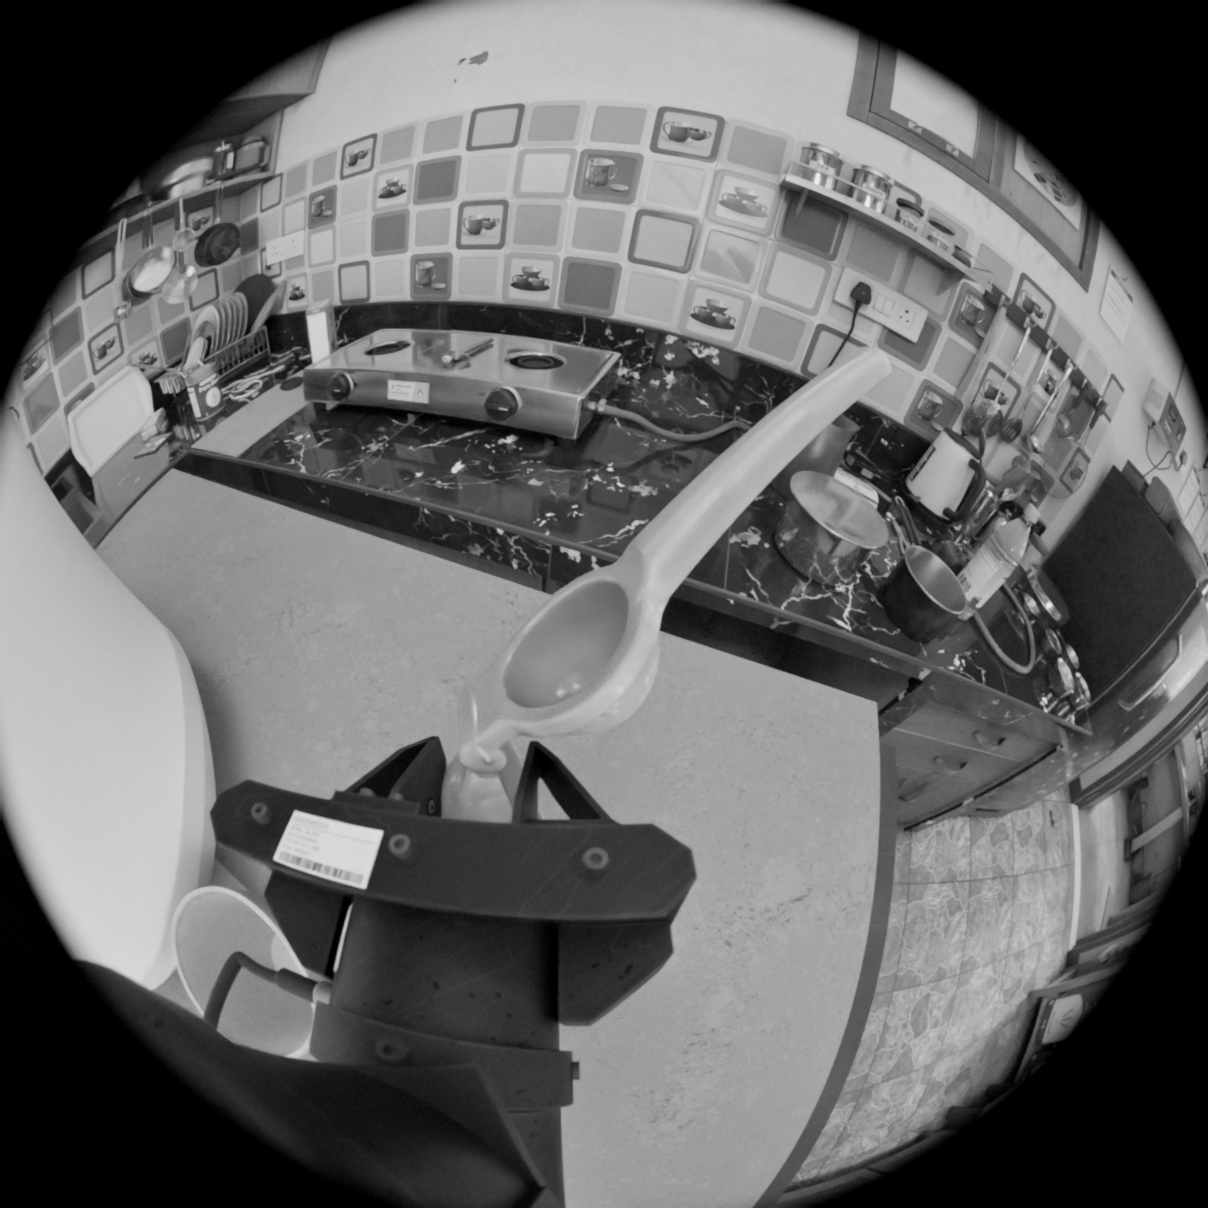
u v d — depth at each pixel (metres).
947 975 0.668
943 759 0.720
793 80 0.239
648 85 0.352
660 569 0.117
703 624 0.870
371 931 0.063
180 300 0.498
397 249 0.772
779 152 0.428
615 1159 0.102
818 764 0.365
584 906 0.061
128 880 0.080
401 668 0.368
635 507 0.610
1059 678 0.503
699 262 0.704
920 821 0.999
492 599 0.435
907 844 1.028
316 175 0.527
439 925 0.067
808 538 0.535
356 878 0.059
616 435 0.744
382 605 0.408
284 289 0.862
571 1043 0.189
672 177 0.552
